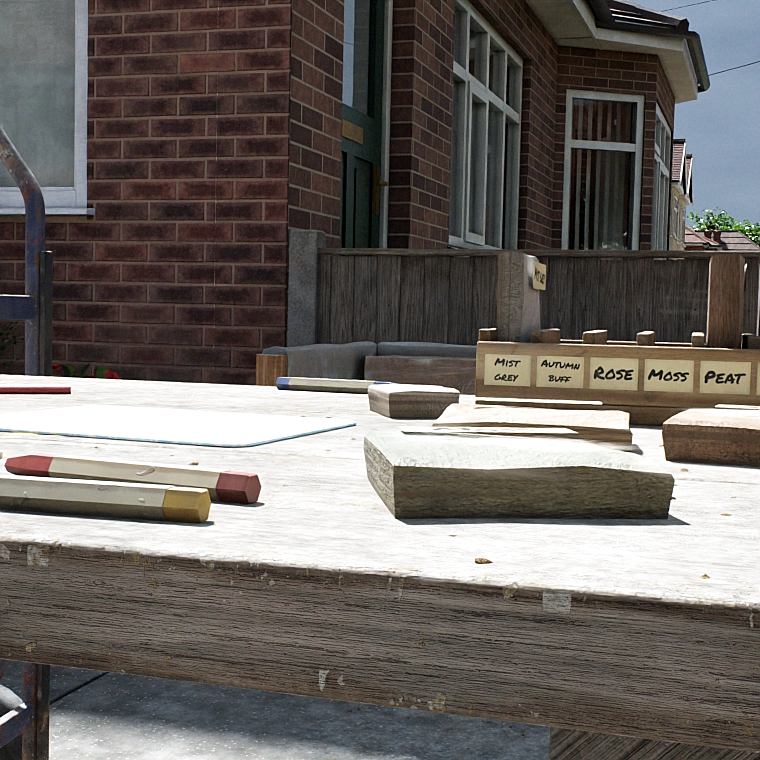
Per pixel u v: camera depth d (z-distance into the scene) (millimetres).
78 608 357
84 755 2297
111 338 4532
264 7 4289
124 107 4467
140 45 4434
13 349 4662
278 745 2370
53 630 360
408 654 327
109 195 4504
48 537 363
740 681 302
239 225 4355
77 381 1074
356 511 421
